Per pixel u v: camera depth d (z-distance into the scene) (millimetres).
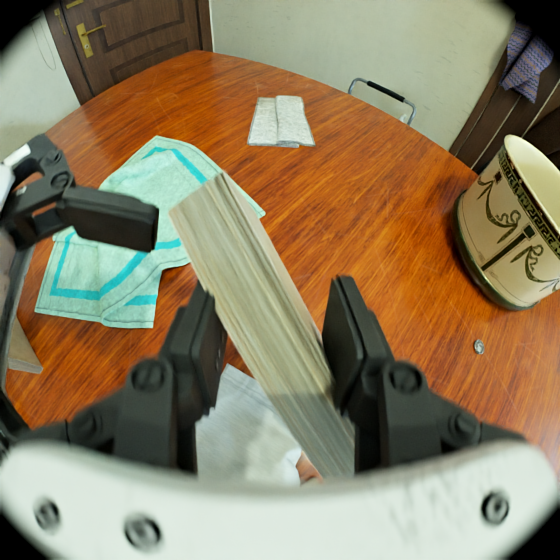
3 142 707
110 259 351
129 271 349
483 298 373
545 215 198
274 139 490
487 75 604
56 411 266
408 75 882
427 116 992
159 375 54
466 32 510
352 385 68
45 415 260
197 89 599
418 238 413
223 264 79
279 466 248
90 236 94
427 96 906
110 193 86
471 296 373
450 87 784
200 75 647
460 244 371
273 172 454
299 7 858
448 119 920
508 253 281
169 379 53
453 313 360
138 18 822
